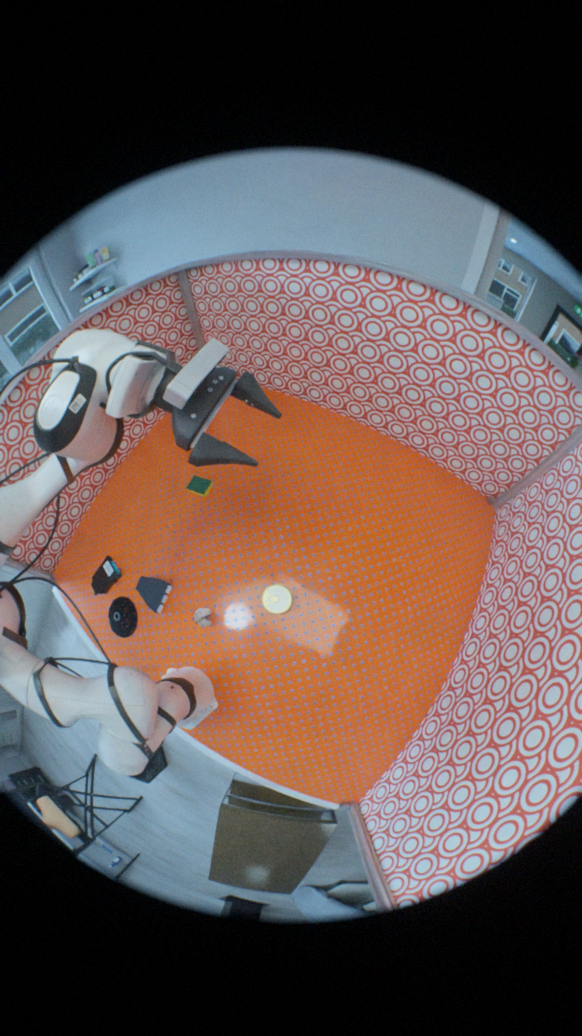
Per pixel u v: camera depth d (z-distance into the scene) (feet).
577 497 0.995
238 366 3.032
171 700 1.305
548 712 0.546
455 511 2.508
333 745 1.718
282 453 2.782
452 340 1.315
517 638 1.253
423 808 0.772
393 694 1.881
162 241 1.244
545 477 1.538
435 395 1.952
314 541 2.417
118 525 2.524
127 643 2.058
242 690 1.940
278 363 2.684
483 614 1.910
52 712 0.552
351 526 2.463
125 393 0.541
